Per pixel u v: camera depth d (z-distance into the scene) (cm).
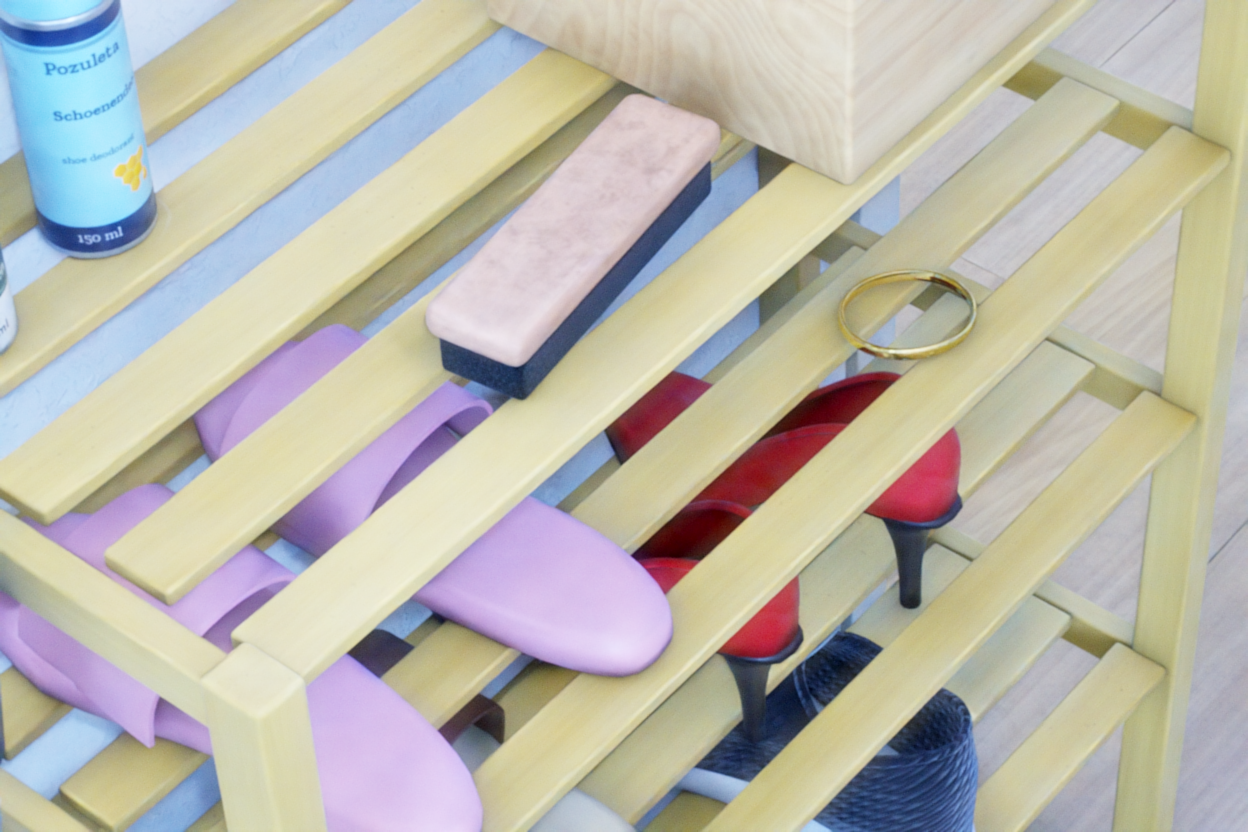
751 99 129.4
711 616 136.8
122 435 120.0
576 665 134.2
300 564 164.0
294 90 146.5
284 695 110.1
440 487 117.5
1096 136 269.9
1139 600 182.3
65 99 121.6
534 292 119.5
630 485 142.5
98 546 131.6
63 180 124.4
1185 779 220.3
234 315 124.5
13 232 129.1
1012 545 163.8
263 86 144.6
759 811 152.1
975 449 168.9
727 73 129.4
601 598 134.9
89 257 127.0
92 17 119.7
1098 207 154.9
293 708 110.7
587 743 132.0
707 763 175.9
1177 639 182.1
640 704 133.4
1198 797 219.2
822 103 126.8
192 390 121.6
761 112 129.5
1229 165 158.4
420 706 133.7
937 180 266.5
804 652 159.5
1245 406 246.2
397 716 130.6
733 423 145.1
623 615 134.2
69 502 118.1
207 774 165.7
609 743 132.2
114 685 130.2
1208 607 231.5
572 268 120.4
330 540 137.7
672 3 129.1
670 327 123.2
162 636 113.2
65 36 119.6
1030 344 148.5
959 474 154.2
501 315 118.7
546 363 120.8
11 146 133.2
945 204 155.4
